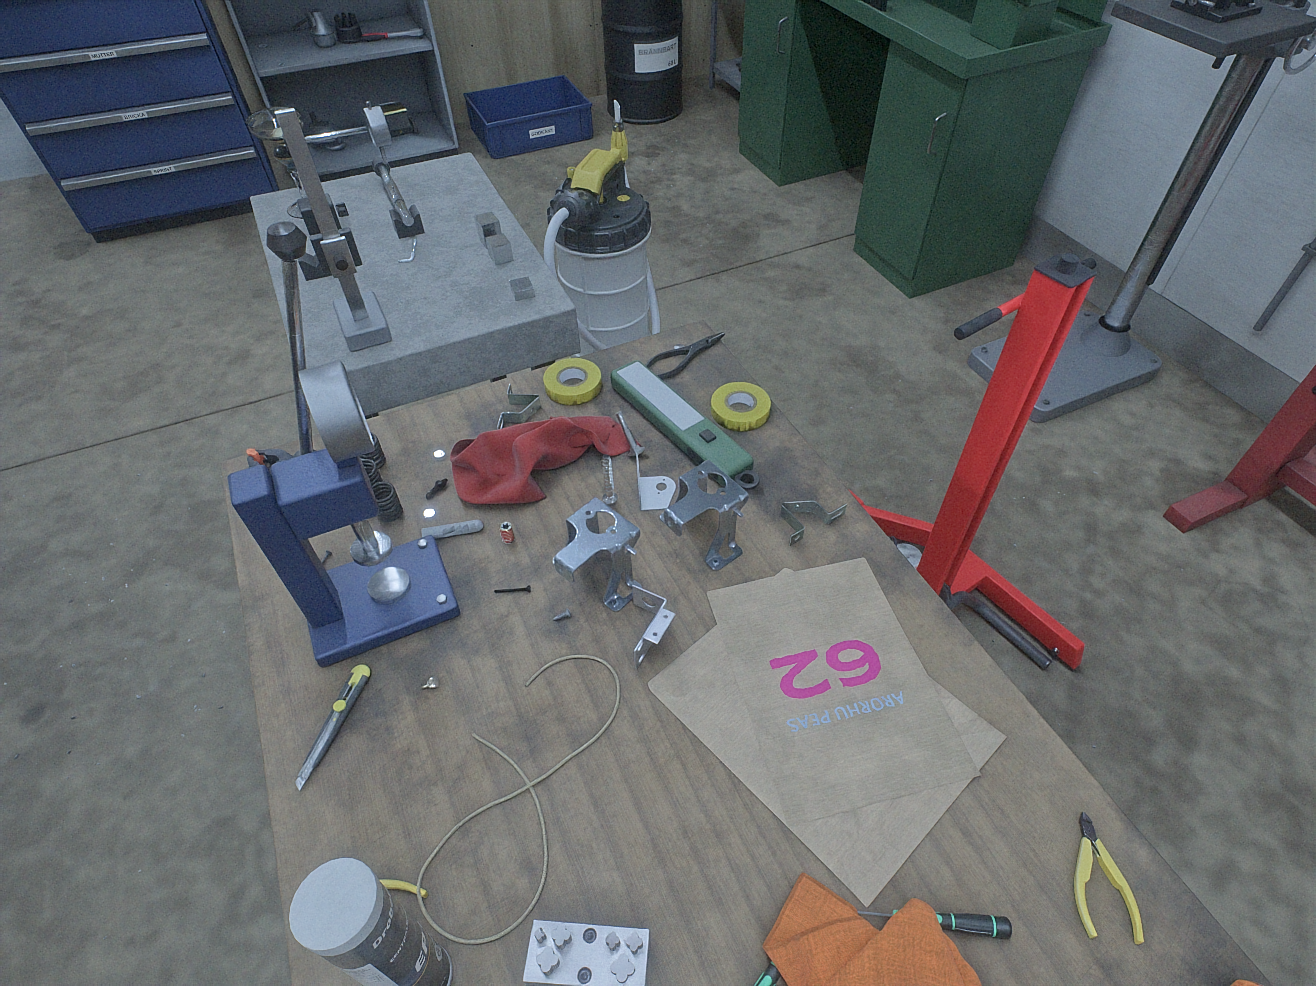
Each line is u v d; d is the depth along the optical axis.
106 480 2.291
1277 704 1.818
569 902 0.720
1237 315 2.396
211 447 2.378
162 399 2.521
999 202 2.726
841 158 3.462
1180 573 2.058
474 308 1.359
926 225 2.646
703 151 3.641
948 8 2.620
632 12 3.473
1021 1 2.271
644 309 2.298
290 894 0.727
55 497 2.249
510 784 0.792
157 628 1.962
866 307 2.836
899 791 0.783
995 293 2.887
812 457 1.092
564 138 3.672
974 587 1.955
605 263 2.099
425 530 0.988
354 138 3.541
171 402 2.512
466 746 0.818
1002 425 1.407
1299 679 1.859
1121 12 1.839
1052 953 0.694
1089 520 2.176
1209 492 2.176
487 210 1.577
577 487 1.056
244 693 1.844
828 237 3.148
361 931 0.500
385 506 1.036
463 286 1.403
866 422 2.440
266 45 3.184
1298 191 2.148
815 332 2.741
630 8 3.463
